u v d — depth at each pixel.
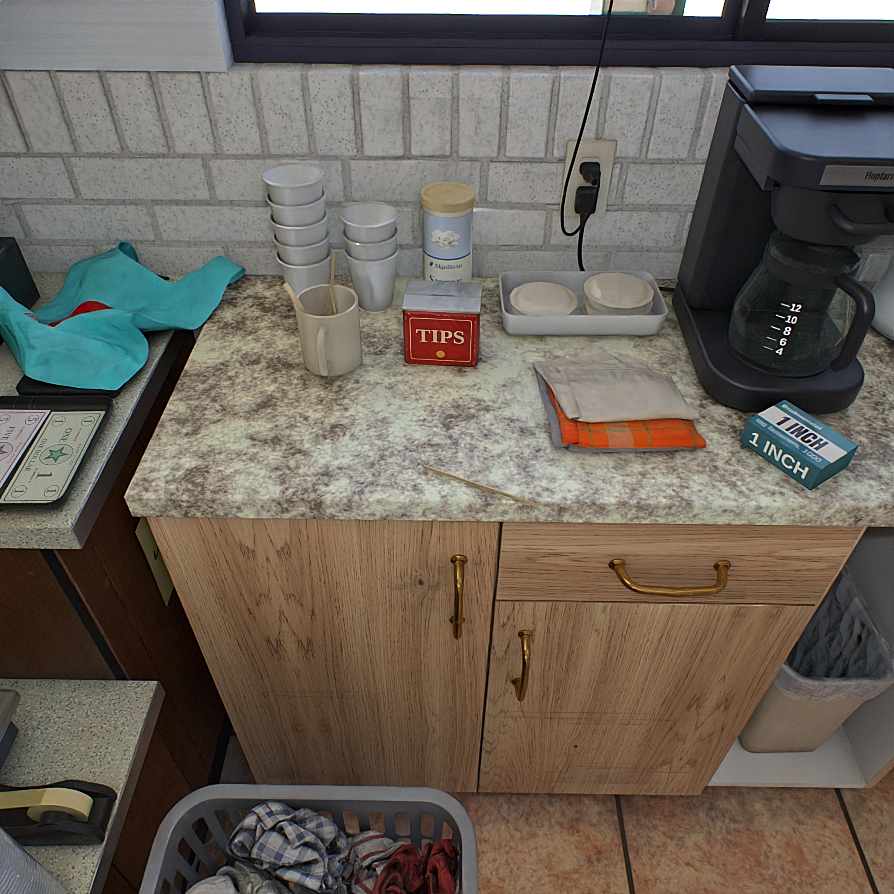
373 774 1.297
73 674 0.994
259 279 1.145
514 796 1.429
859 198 0.736
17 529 0.766
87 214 1.099
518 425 0.887
